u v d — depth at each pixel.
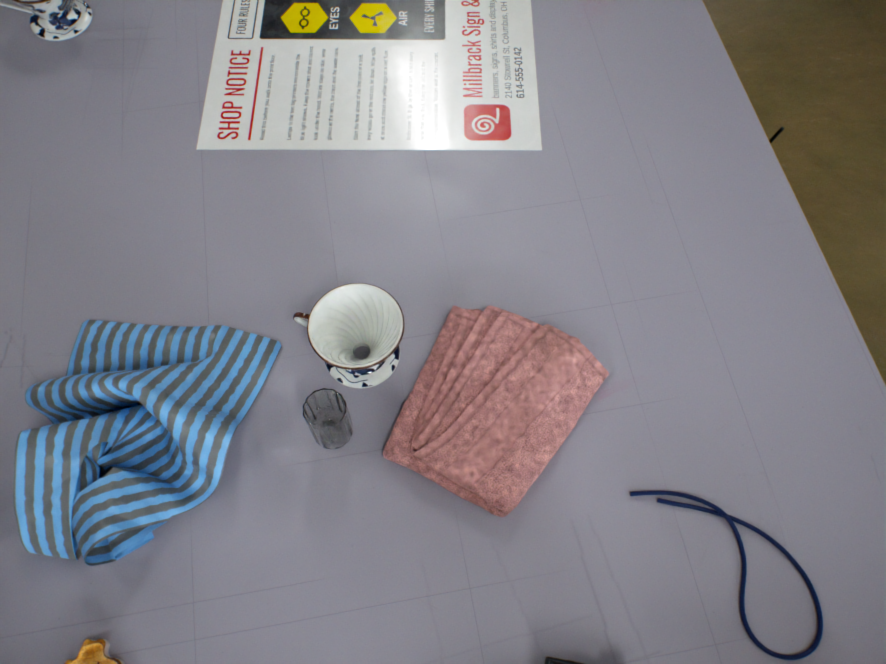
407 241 1.057
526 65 1.204
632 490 0.904
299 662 0.818
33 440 0.832
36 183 1.095
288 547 0.871
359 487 0.903
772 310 1.014
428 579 0.857
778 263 1.047
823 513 0.895
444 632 0.833
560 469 0.915
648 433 0.936
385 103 1.167
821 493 0.905
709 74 1.201
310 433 0.932
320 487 0.902
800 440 0.934
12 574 0.855
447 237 1.061
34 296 1.013
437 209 1.082
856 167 2.256
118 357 0.962
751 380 0.969
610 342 0.991
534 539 0.878
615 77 1.196
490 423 0.907
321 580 0.856
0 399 0.948
